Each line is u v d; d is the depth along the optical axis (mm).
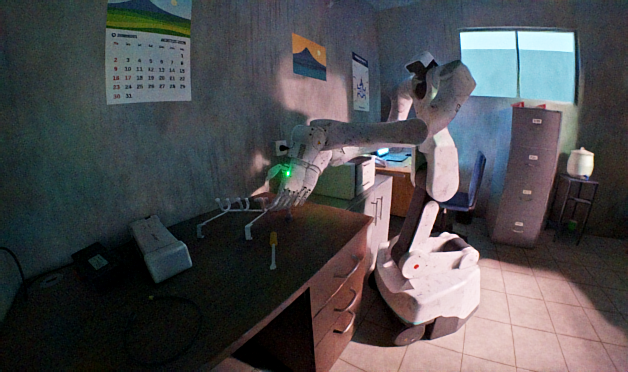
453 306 836
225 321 361
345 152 952
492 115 1921
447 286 842
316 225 790
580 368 456
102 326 278
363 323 1080
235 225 794
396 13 2224
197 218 851
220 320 362
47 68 338
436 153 794
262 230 757
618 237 1170
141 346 265
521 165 1425
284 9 1117
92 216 515
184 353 272
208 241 670
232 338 323
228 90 932
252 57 1008
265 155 1191
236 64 939
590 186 1352
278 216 877
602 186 1262
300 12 1236
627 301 612
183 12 658
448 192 844
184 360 261
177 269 481
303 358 685
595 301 728
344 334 855
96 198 526
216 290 447
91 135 493
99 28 433
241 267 542
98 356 216
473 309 935
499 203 1623
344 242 666
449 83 569
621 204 1135
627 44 834
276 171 618
